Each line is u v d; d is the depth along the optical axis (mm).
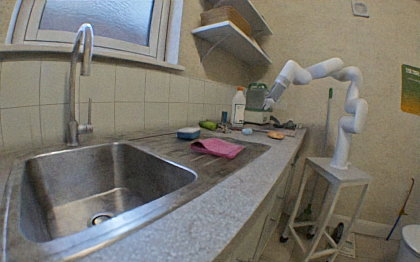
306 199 1405
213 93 1163
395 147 846
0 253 55
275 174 362
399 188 809
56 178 368
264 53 1197
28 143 360
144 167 476
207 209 228
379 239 858
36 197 282
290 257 967
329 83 1176
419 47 521
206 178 325
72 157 412
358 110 651
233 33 849
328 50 1123
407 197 717
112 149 524
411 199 705
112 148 524
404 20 548
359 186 1079
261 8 1406
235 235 178
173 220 198
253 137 787
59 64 405
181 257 141
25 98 332
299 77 718
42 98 383
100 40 596
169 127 889
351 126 691
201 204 240
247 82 1619
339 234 1013
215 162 436
